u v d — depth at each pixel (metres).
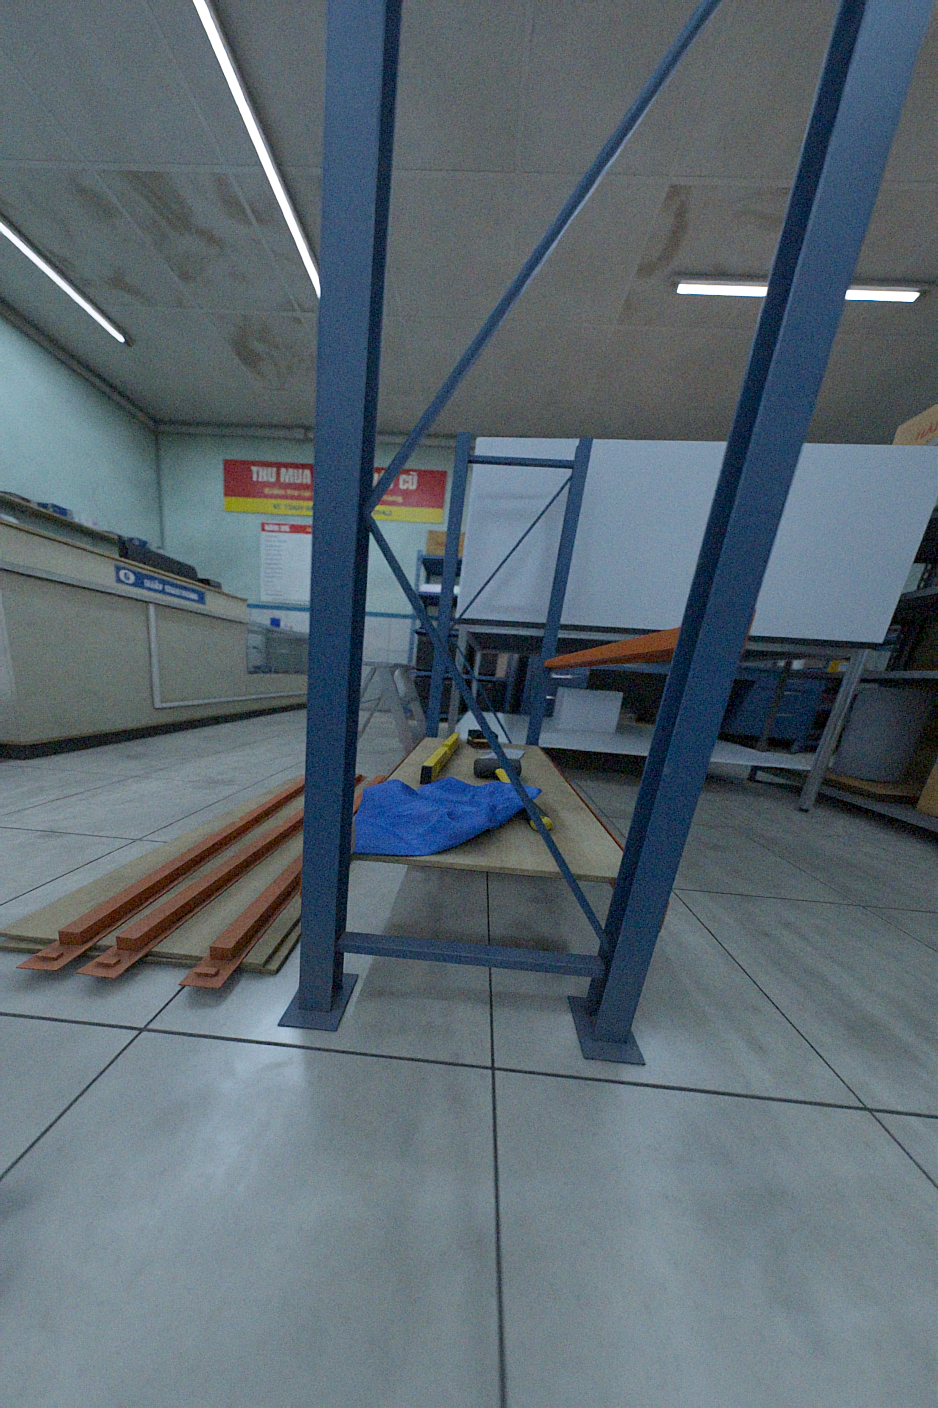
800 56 1.120
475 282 1.831
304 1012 0.435
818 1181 0.319
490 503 1.219
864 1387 0.224
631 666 2.614
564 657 0.903
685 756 0.346
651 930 0.390
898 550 1.136
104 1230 0.263
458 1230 0.275
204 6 1.085
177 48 1.189
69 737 1.421
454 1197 0.293
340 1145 0.319
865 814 1.387
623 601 1.245
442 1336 0.231
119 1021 0.412
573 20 1.087
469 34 1.124
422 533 3.200
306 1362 0.219
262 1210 0.278
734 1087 0.390
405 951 0.424
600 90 1.212
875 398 2.351
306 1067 0.379
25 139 1.430
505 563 1.255
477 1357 0.225
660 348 2.114
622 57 1.145
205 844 0.732
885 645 2.973
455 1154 0.319
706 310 1.885
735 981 0.534
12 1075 0.353
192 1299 0.238
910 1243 0.286
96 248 1.802
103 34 1.173
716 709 0.334
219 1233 0.266
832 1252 0.278
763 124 1.259
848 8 0.258
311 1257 0.258
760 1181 0.316
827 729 1.303
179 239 1.737
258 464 3.139
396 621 3.379
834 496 1.122
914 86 1.159
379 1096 0.358
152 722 1.778
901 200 1.423
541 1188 0.302
